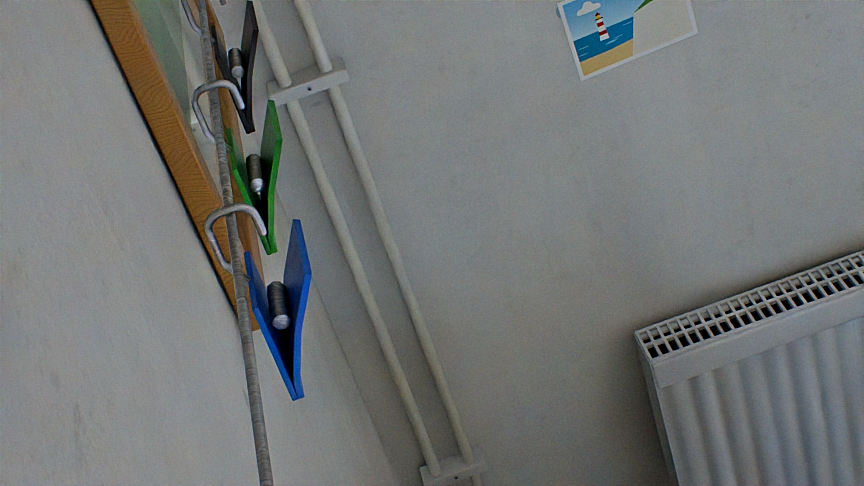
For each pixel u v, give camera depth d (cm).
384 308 170.4
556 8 152.7
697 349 171.0
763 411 178.9
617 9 154.2
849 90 166.4
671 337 173.5
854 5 160.1
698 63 160.2
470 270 169.8
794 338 172.9
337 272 166.2
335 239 163.6
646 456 193.0
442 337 174.6
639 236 172.1
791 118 166.9
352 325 170.9
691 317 176.0
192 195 87.5
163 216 79.8
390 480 175.8
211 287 88.1
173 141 85.2
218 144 41.3
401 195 162.0
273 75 150.5
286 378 39.4
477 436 184.8
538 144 161.9
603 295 176.0
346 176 159.2
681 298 178.8
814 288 173.7
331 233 163.0
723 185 170.4
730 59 160.8
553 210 167.4
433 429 182.6
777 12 158.6
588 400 185.2
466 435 184.4
